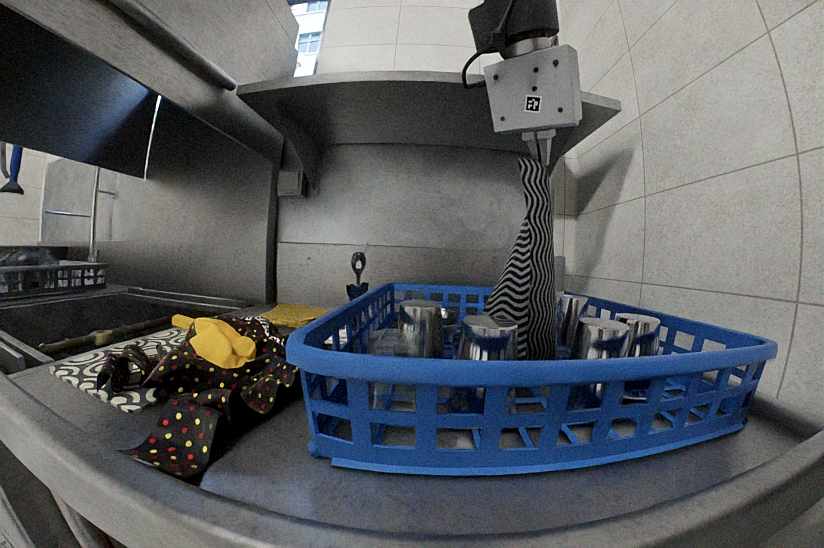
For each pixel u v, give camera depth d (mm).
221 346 242
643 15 365
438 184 754
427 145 747
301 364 148
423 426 157
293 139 586
